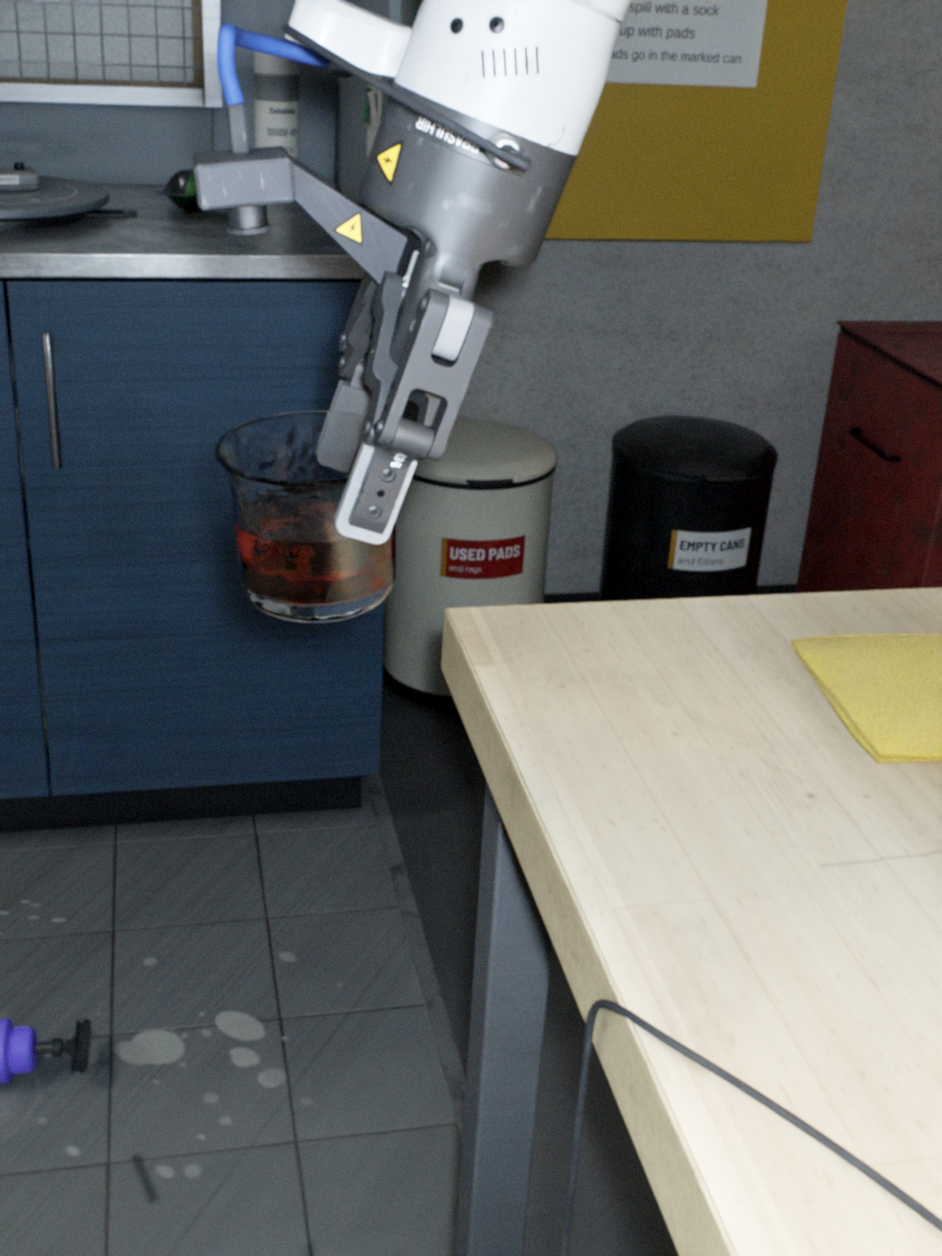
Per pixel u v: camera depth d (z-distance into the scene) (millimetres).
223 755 2038
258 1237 1468
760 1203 446
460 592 2390
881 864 617
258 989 1810
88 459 1810
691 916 577
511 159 477
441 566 2376
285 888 2003
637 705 735
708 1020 522
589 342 2572
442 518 2340
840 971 550
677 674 769
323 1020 1765
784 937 568
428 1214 1505
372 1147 1584
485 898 873
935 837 638
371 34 537
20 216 1775
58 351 1744
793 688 761
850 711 723
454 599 2397
